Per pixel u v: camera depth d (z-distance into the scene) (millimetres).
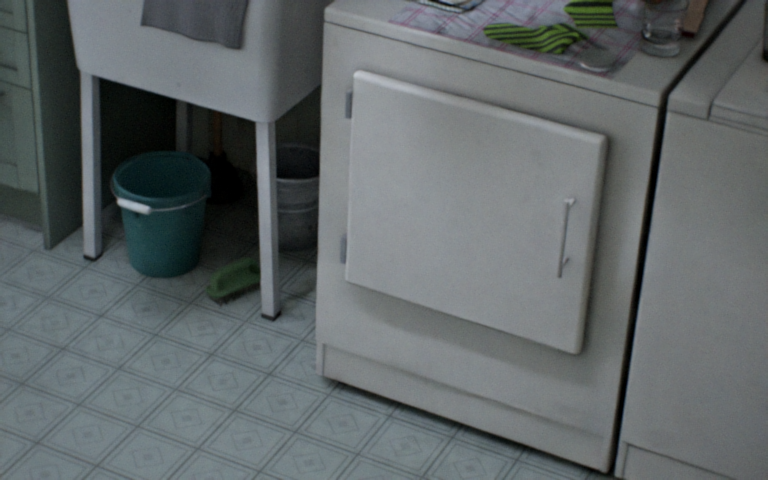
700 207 3201
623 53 3260
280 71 3736
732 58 3265
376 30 3343
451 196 3405
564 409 3568
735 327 3288
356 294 3680
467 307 3515
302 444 3690
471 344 3600
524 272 3410
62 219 4289
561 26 3342
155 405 3780
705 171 3162
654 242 3282
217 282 4082
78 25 3887
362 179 3485
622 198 3269
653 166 3232
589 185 3248
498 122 3275
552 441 3633
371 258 3570
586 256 3327
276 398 3820
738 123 3088
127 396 3802
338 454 3667
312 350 3976
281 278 4221
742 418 3377
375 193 3487
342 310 3718
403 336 3674
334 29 3389
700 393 3395
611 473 3653
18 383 3824
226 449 3664
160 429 3711
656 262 3301
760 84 3148
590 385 3509
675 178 3197
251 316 4080
